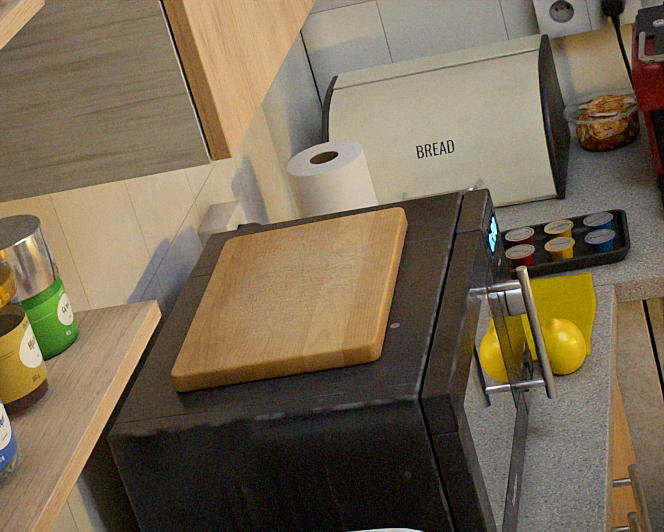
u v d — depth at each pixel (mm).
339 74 2750
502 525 1699
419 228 1904
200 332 1770
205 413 1652
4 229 1415
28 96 1424
